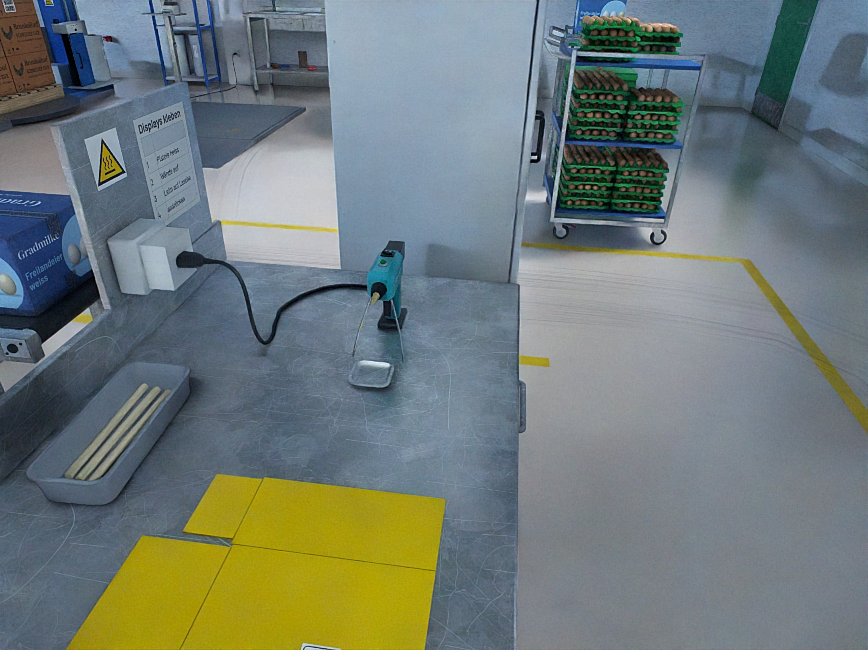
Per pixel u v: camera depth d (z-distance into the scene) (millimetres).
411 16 1224
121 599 646
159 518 745
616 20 3130
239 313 1183
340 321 1165
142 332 1079
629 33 3132
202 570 680
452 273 1513
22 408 813
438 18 1219
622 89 3284
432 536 727
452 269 1507
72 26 6869
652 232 3671
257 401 948
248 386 980
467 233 1452
